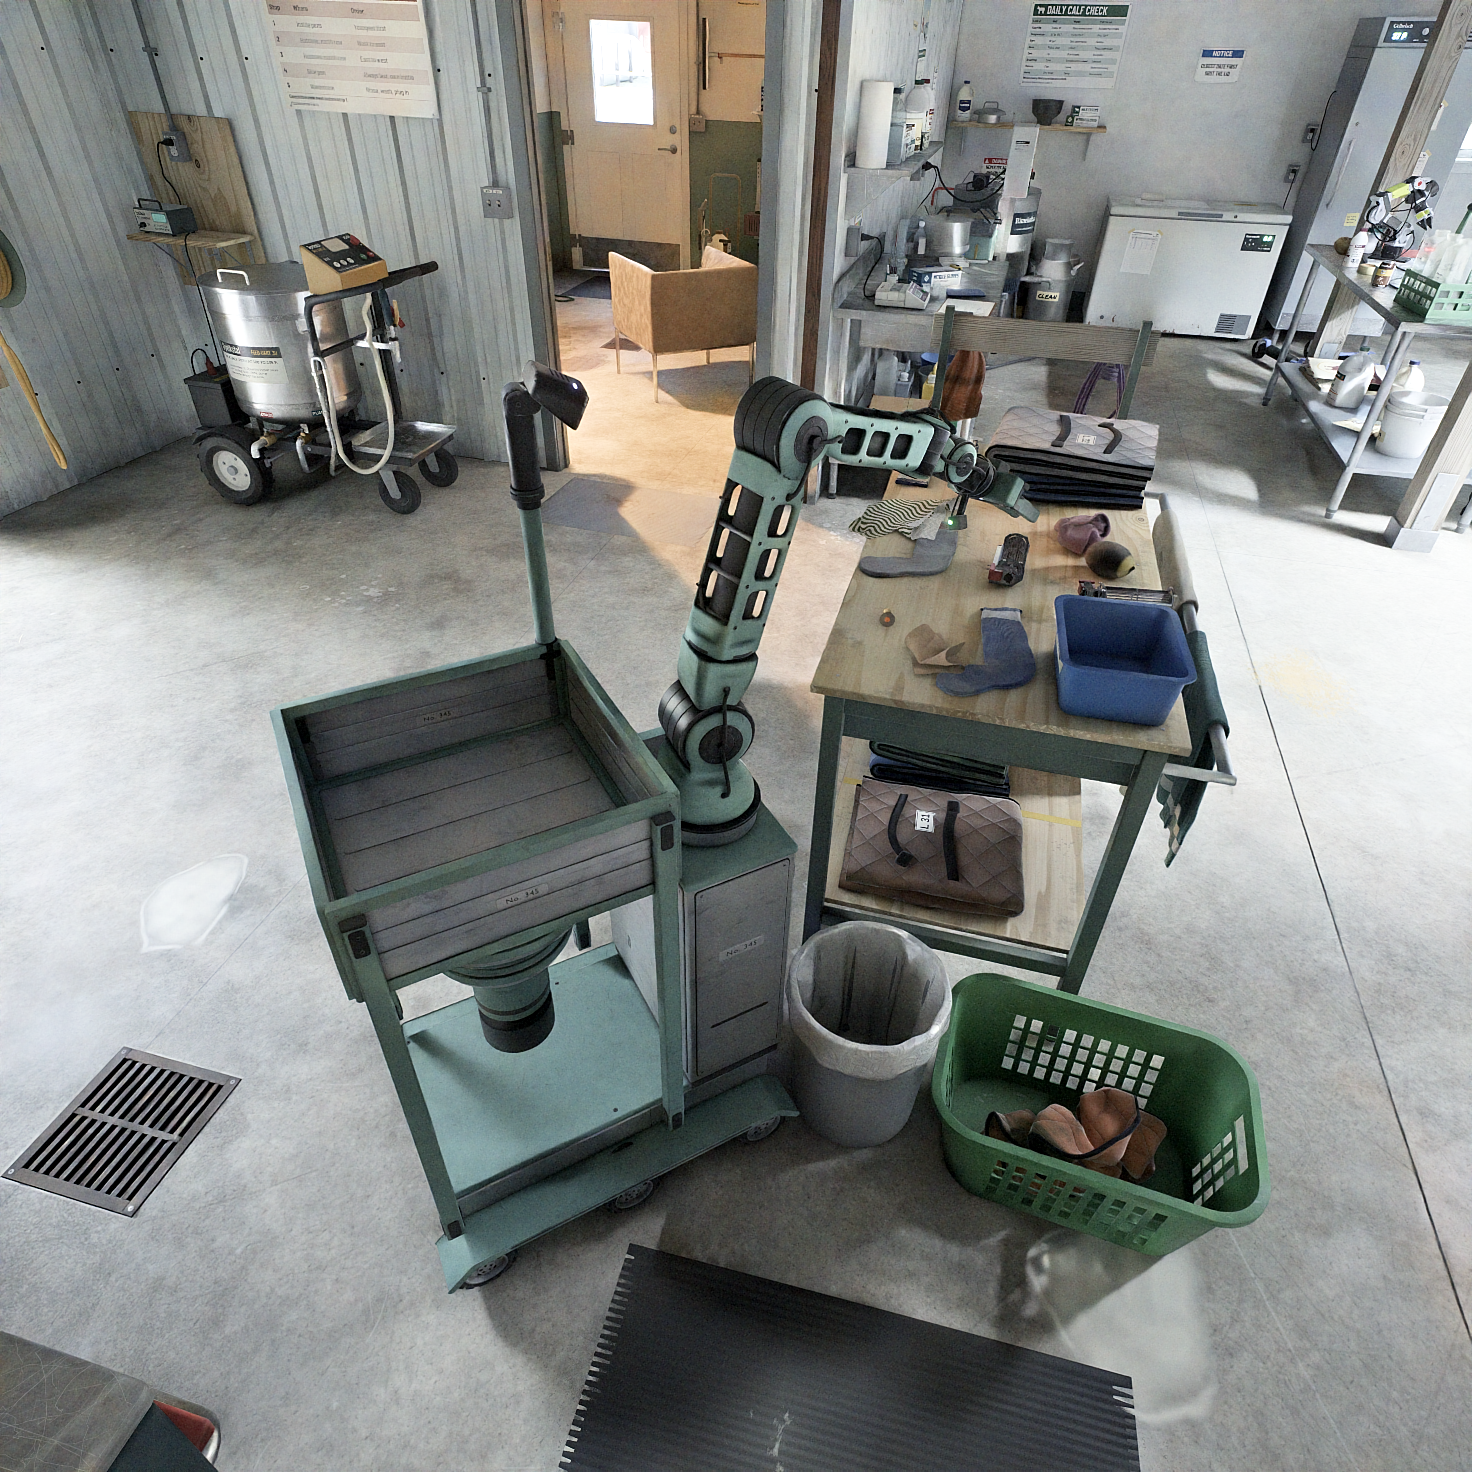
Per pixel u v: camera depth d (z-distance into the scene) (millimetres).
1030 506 1664
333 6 3838
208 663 3285
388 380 4777
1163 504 2579
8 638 3381
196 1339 1613
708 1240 1758
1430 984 2288
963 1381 1586
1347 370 5001
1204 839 2682
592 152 8207
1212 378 6404
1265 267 6811
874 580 2028
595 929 2356
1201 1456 1516
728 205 8163
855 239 4083
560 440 4728
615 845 1250
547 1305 1664
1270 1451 1525
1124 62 6929
